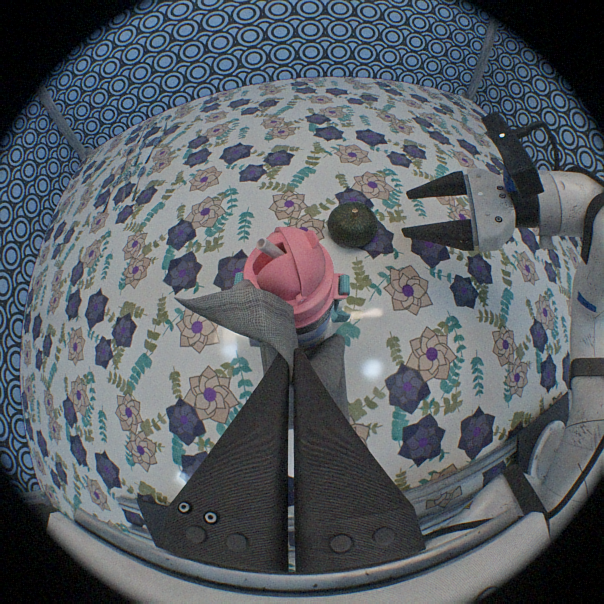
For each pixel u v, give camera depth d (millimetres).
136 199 416
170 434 270
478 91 528
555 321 292
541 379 262
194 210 387
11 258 285
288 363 93
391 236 353
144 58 330
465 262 336
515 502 89
